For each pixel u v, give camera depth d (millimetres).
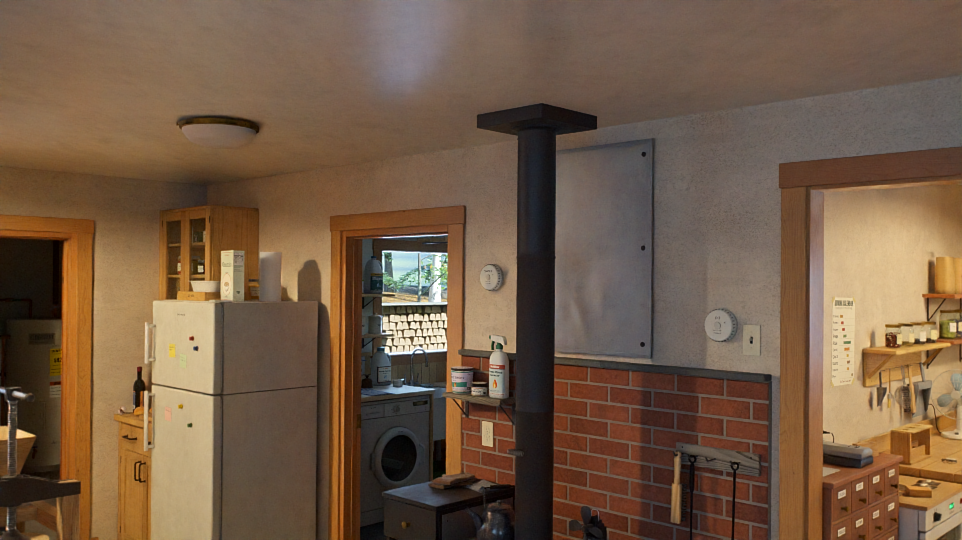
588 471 3691
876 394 4525
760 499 3146
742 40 2360
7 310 7430
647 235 3496
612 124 3623
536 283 3353
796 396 3069
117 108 3365
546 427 3361
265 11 2140
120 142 4198
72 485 3294
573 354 3787
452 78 2829
